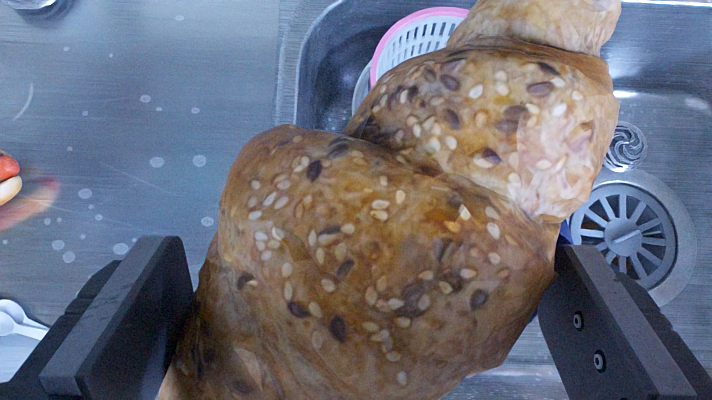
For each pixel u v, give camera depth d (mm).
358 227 73
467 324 75
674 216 635
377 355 74
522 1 87
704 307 610
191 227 425
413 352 75
